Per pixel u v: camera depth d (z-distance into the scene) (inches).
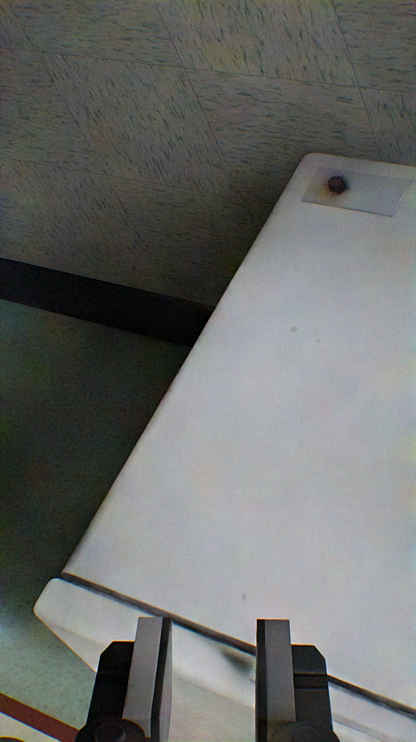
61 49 78.35
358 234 66.97
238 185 81.91
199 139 79.52
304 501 58.11
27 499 93.58
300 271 66.75
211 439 62.03
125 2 71.27
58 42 77.86
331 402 60.97
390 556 54.97
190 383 64.63
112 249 98.54
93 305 103.19
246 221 85.27
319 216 68.71
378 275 64.80
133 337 99.88
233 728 59.63
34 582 88.87
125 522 60.75
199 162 81.80
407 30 62.39
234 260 90.67
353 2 62.54
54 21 76.16
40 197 96.87
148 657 9.08
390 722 49.02
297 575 55.93
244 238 87.33
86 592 58.99
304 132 73.61
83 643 59.51
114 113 81.69
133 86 78.02
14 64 82.44
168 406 64.20
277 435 60.86
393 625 53.00
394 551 55.05
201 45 71.29
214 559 57.84
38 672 84.36
